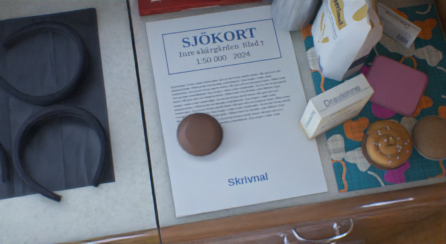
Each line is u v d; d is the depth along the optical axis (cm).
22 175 95.1
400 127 97.5
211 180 96.8
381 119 100.8
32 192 96.5
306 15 101.4
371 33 88.3
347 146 99.3
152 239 92.4
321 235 124.4
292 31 106.0
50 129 99.8
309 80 103.1
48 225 94.9
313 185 97.0
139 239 92.4
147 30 105.1
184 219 95.4
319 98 90.6
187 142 96.7
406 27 101.3
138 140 99.5
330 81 102.9
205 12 107.1
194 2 105.9
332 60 96.8
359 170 98.0
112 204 96.1
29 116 100.6
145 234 92.6
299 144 99.1
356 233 130.4
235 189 96.5
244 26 105.8
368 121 100.7
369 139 97.1
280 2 100.2
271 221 93.4
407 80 102.1
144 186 97.0
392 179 97.6
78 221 95.2
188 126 97.4
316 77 103.1
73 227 94.9
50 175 97.4
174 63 103.2
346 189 97.0
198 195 96.0
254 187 96.6
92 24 106.1
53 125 100.1
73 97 101.7
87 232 94.6
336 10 90.7
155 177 97.5
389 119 100.8
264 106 101.1
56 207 95.9
